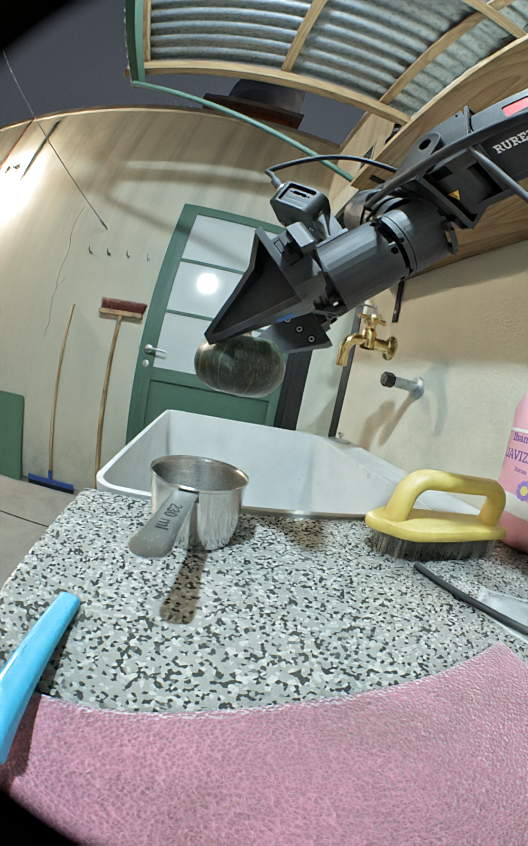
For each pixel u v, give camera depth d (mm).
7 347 1300
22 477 1435
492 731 71
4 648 50
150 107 1231
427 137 158
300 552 238
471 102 337
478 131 83
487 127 79
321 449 860
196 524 195
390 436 770
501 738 65
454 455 553
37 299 1343
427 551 260
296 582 195
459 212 194
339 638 145
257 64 594
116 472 321
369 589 201
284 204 211
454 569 248
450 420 579
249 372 210
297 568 213
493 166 119
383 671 121
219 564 192
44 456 1528
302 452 928
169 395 1729
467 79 276
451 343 606
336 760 63
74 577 122
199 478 262
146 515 225
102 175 1308
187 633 121
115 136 1234
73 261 1399
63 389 1533
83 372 1573
